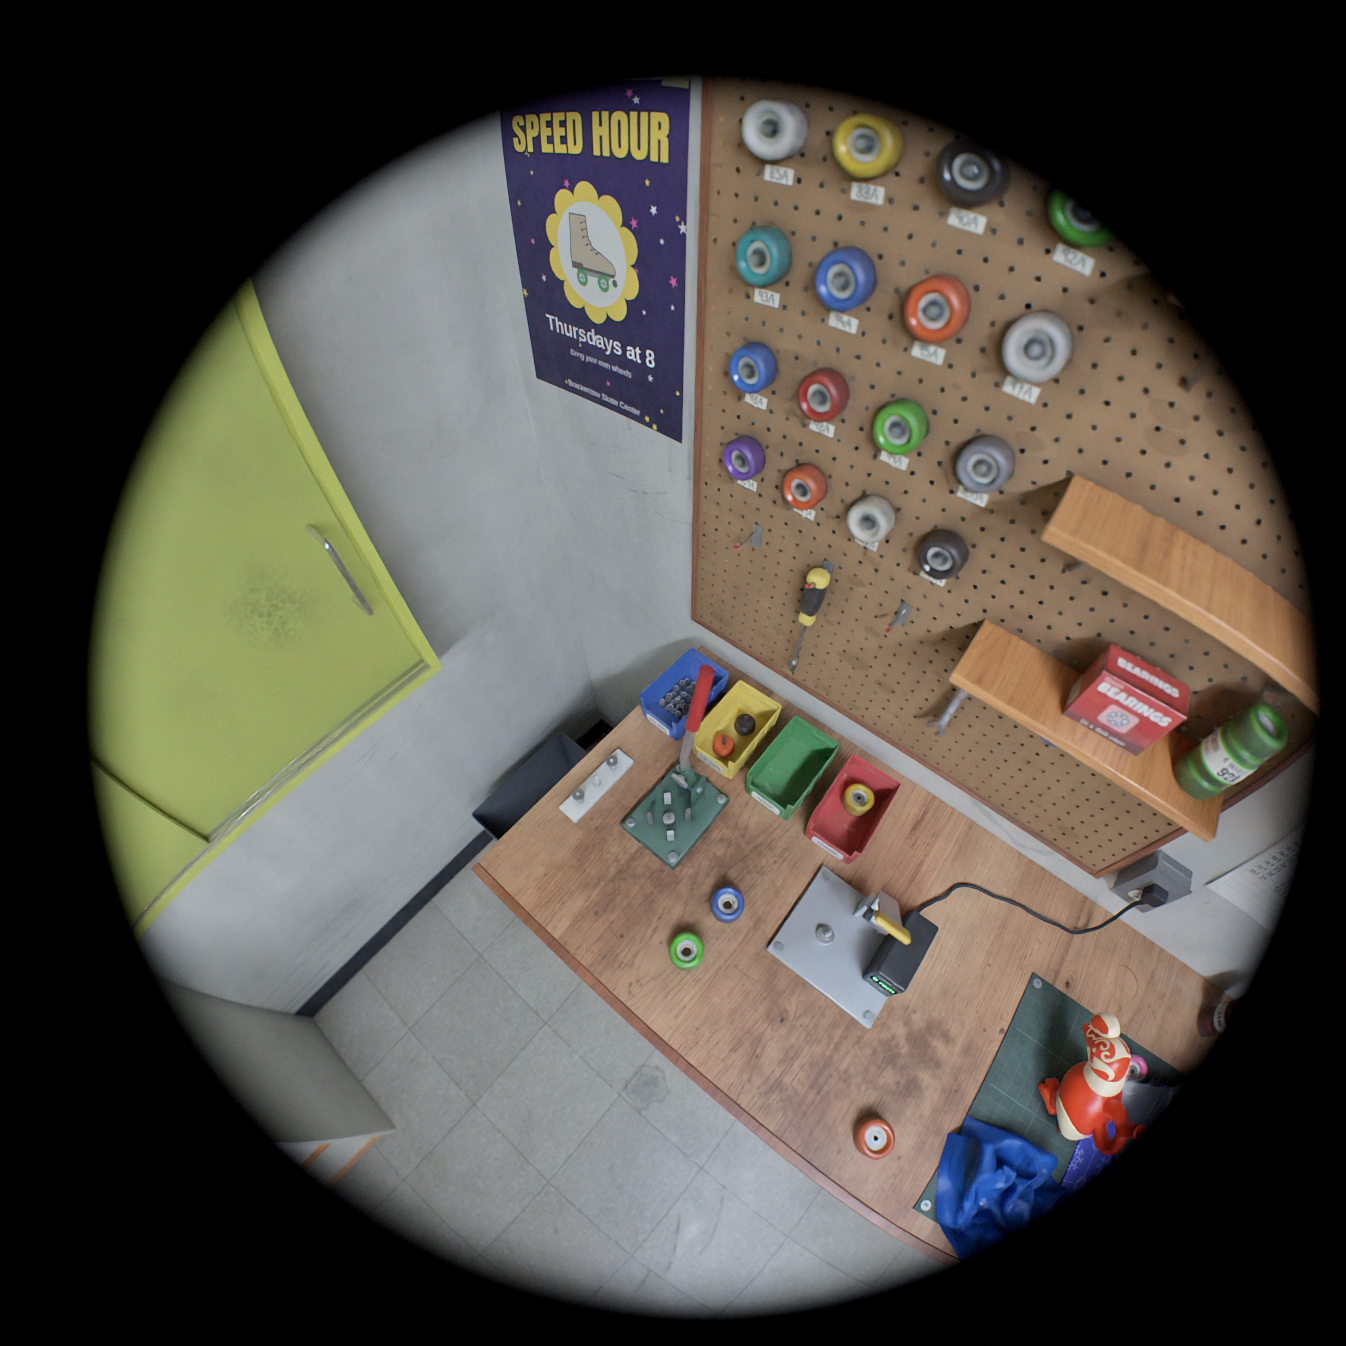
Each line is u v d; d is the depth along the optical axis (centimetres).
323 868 125.9
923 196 41.7
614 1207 129.1
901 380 55.3
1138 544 44.1
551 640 154.2
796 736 107.5
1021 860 95.8
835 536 75.4
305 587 71.5
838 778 98.5
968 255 43.1
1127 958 85.5
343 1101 124.9
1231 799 58.4
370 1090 141.1
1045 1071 75.7
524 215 72.2
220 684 67.6
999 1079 75.4
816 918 88.5
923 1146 70.7
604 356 82.8
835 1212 129.2
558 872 92.7
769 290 57.4
